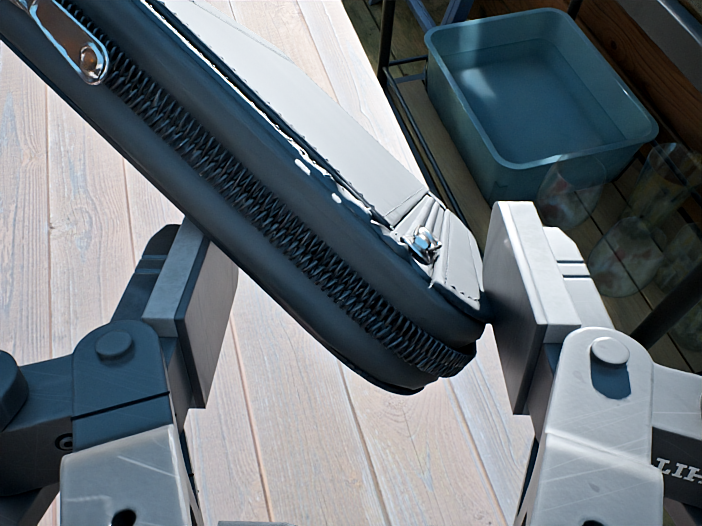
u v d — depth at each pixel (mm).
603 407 76
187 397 99
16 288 365
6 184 410
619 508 60
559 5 1278
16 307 358
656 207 1018
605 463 64
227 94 99
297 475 308
